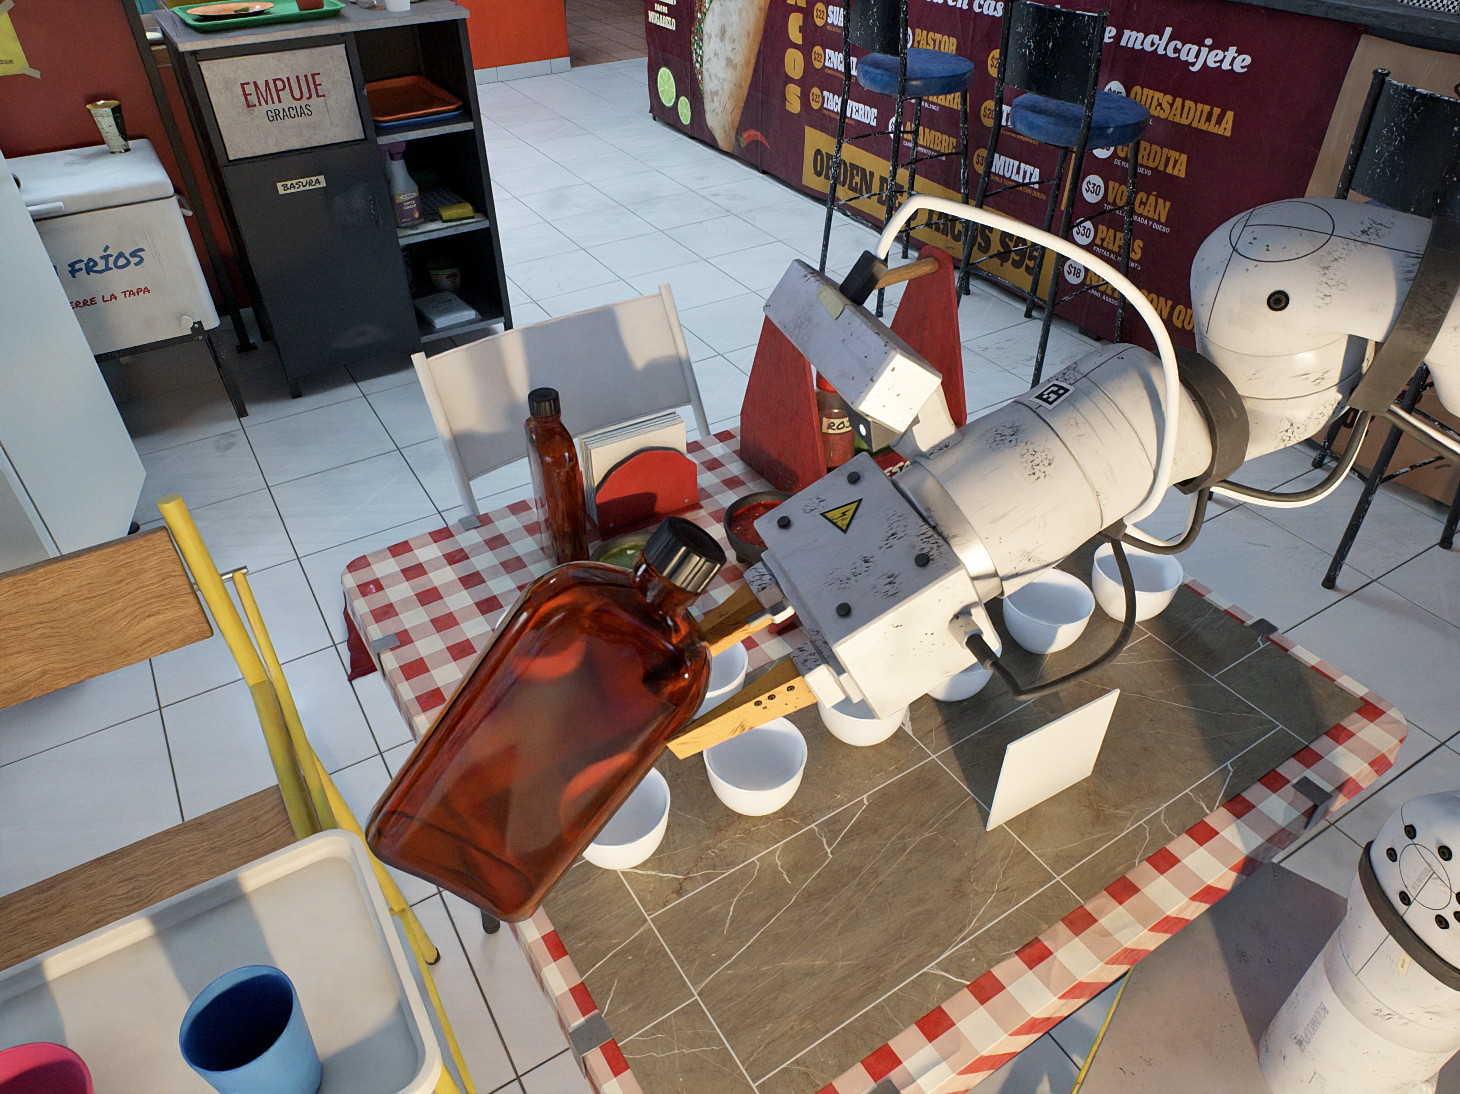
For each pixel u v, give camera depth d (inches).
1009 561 16.26
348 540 93.38
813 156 159.44
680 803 33.94
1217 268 16.18
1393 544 91.13
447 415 54.92
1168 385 15.19
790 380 44.18
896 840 32.68
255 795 42.19
